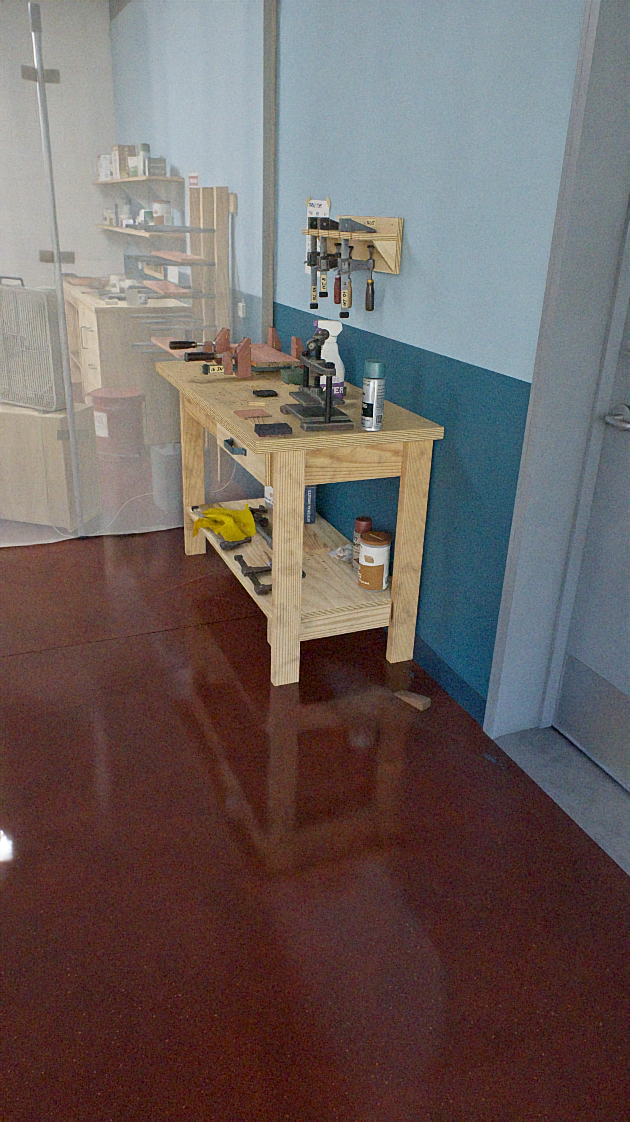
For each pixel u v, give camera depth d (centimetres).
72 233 667.5
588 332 199.5
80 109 635.9
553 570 226.3
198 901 182.9
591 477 216.2
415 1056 150.9
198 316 473.1
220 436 281.6
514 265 206.9
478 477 234.3
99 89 635.8
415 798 217.6
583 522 221.5
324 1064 148.9
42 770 223.2
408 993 163.1
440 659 267.9
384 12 249.7
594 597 224.1
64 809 209.2
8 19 596.3
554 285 192.2
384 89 255.5
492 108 207.1
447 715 254.3
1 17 594.2
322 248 280.7
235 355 306.2
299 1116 140.2
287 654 263.4
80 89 630.8
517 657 234.1
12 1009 157.0
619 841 204.3
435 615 268.0
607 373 204.7
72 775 221.7
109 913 179.0
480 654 245.4
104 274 689.2
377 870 193.3
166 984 163.1
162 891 185.2
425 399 256.4
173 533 388.0
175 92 477.3
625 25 172.3
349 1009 159.4
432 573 266.3
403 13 239.9
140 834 201.8
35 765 225.1
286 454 235.5
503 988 164.9
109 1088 143.6
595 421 209.3
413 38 236.7
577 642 233.2
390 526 290.2
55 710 249.7
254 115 363.1
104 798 213.5
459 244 228.3
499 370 218.5
